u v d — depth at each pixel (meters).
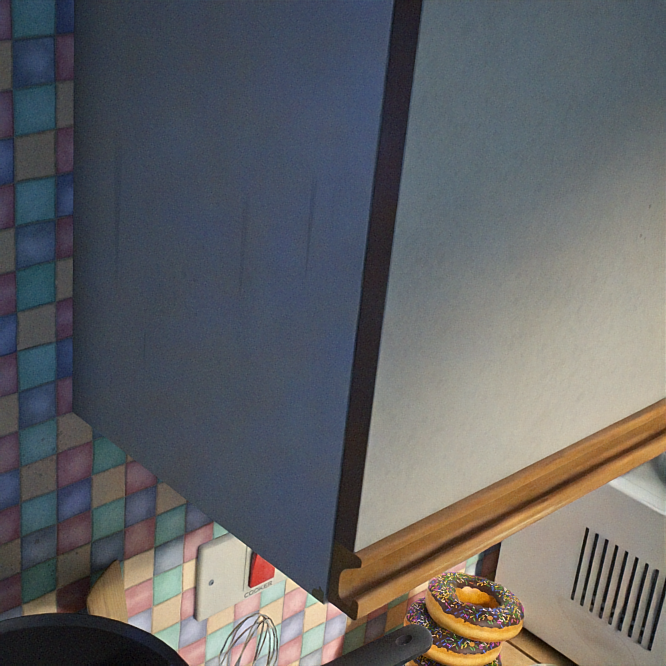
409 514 0.817
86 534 1.073
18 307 0.934
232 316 0.821
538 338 0.843
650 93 0.821
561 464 0.918
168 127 0.822
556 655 1.503
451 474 0.834
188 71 0.792
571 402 0.907
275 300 0.784
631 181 0.847
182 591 1.189
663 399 1.007
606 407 0.947
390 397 0.754
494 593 1.354
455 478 0.839
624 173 0.837
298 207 0.747
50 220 0.923
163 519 1.132
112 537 1.096
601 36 0.759
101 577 1.074
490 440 0.851
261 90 0.746
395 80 0.668
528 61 0.720
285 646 1.340
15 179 0.890
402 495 0.803
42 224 0.920
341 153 0.709
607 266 0.868
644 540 1.352
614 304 0.895
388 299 0.716
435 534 0.867
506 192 0.754
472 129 0.709
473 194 0.733
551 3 0.714
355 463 0.769
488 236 0.759
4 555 1.018
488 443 0.851
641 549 1.358
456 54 0.675
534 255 0.801
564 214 0.806
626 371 0.946
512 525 0.898
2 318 0.928
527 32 0.709
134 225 0.878
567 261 0.830
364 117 0.689
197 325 0.852
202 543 1.182
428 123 0.681
